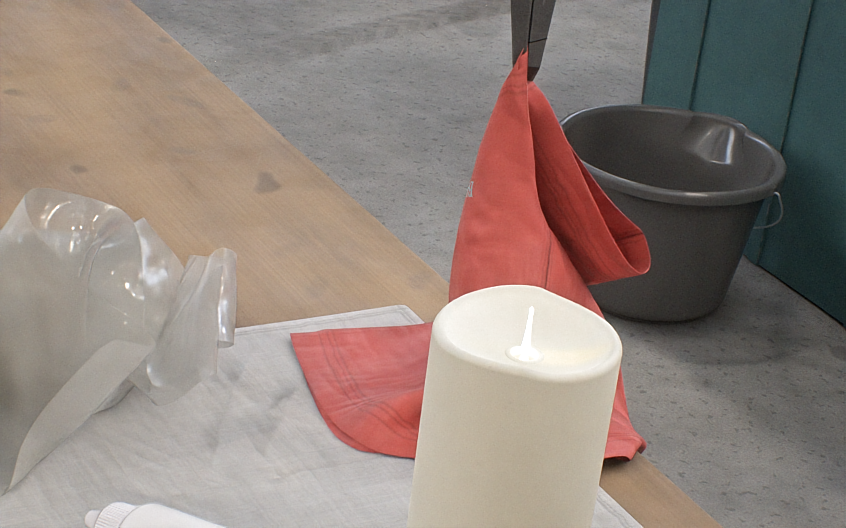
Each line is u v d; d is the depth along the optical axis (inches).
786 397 107.12
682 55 126.33
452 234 121.48
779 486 98.48
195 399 39.29
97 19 59.15
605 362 32.29
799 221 118.20
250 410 39.13
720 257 111.11
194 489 36.27
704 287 111.98
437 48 152.59
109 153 50.09
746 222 110.89
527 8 37.78
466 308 33.77
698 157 118.72
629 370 107.88
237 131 52.40
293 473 37.13
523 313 34.10
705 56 124.24
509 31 158.33
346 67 146.39
